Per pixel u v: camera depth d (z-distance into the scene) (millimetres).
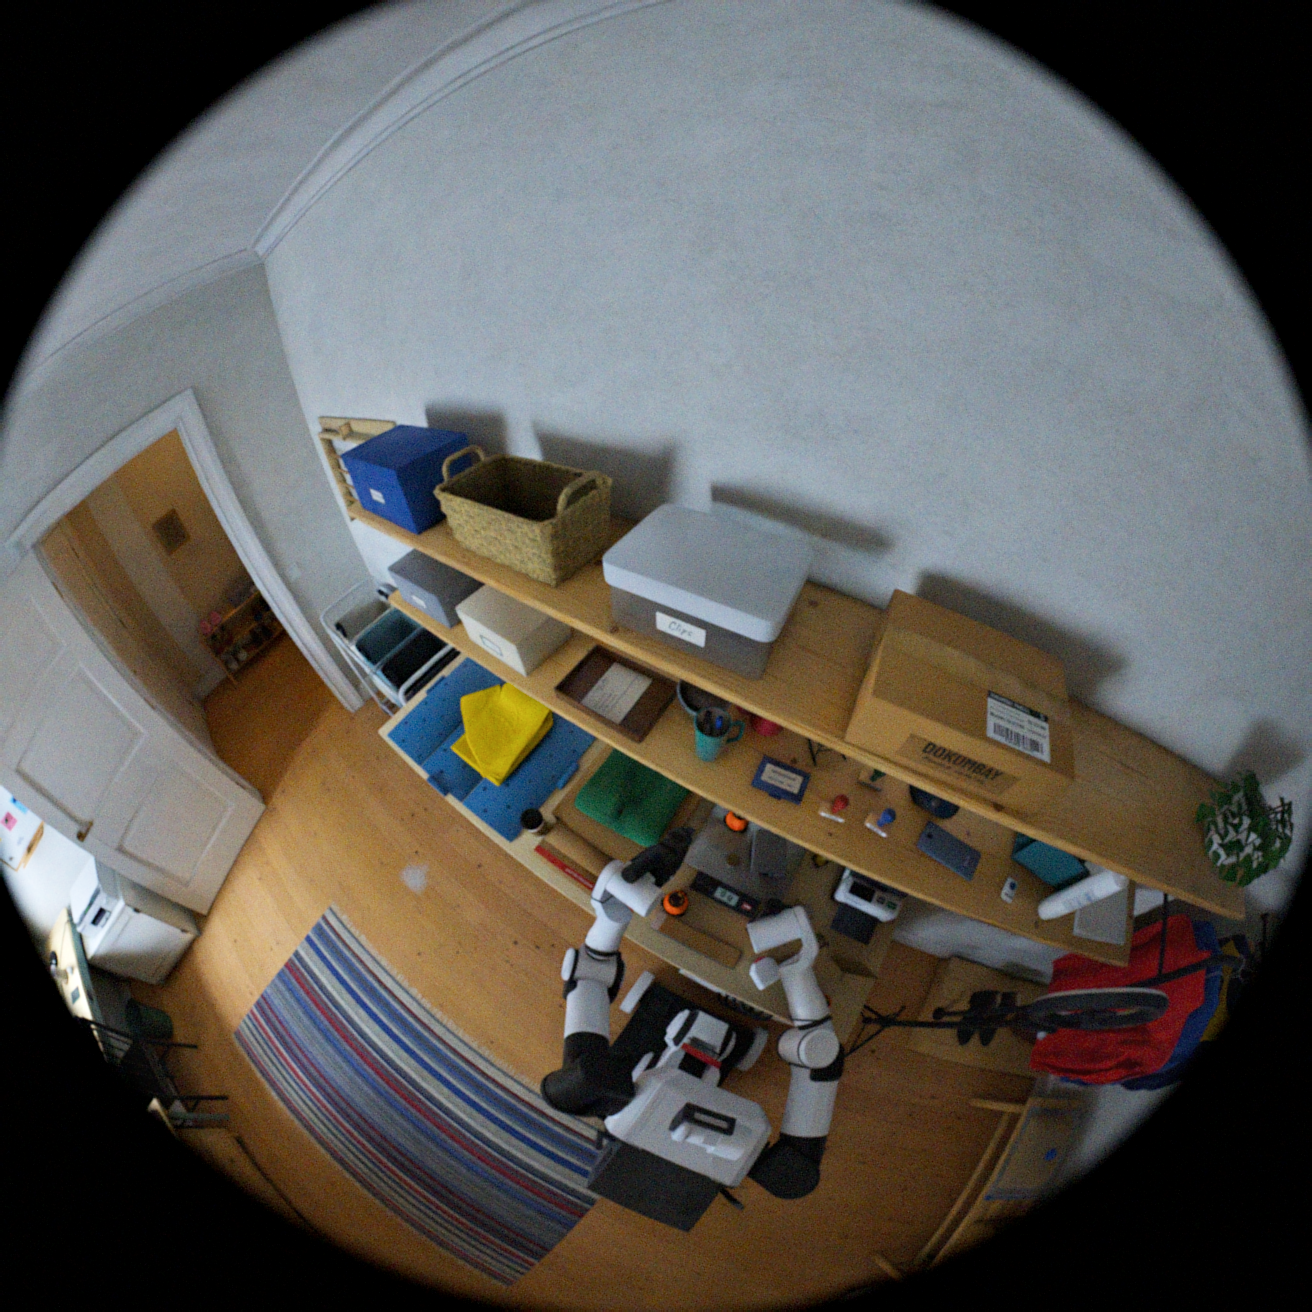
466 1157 846
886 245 348
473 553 828
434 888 1781
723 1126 390
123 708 1031
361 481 914
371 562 2166
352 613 2042
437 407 1004
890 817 707
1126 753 449
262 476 1502
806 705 567
